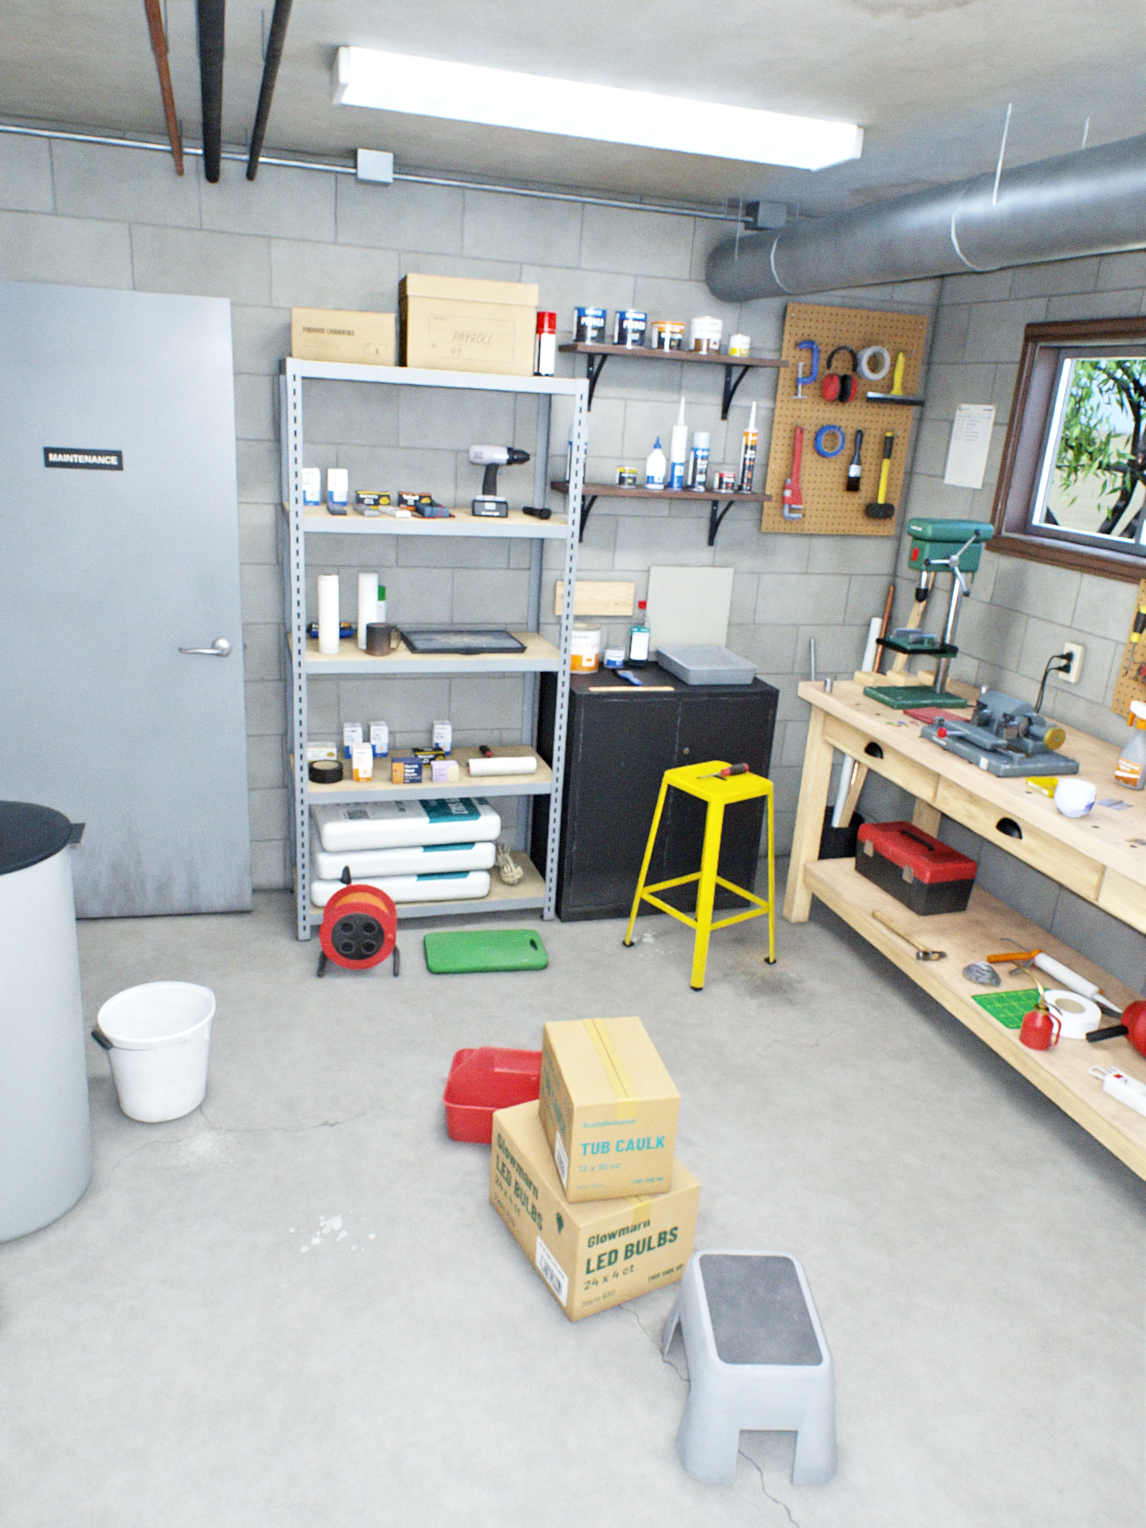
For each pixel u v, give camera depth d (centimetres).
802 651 437.3
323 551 370.0
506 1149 244.1
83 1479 186.5
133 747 357.7
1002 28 187.2
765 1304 203.9
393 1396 205.6
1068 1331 230.7
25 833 222.8
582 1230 216.9
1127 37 187.5
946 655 362.1
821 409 402.9
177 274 330.5
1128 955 330.9
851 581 433.3
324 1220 247.5
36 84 268.8
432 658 351.7
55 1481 185.9
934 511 412.1
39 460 323.6
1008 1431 206.8
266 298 339.7
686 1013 341.3
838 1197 265.6
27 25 221.8
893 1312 232.6
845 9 183.2
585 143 292.6
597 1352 218.0
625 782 382.1
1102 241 215.3
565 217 357.3
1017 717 311.0
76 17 214.6
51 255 319.6
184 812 368.8
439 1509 185.5
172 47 230.3
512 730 412.0
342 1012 329.5
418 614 386.7
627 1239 224.4
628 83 234.5
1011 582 373.5
